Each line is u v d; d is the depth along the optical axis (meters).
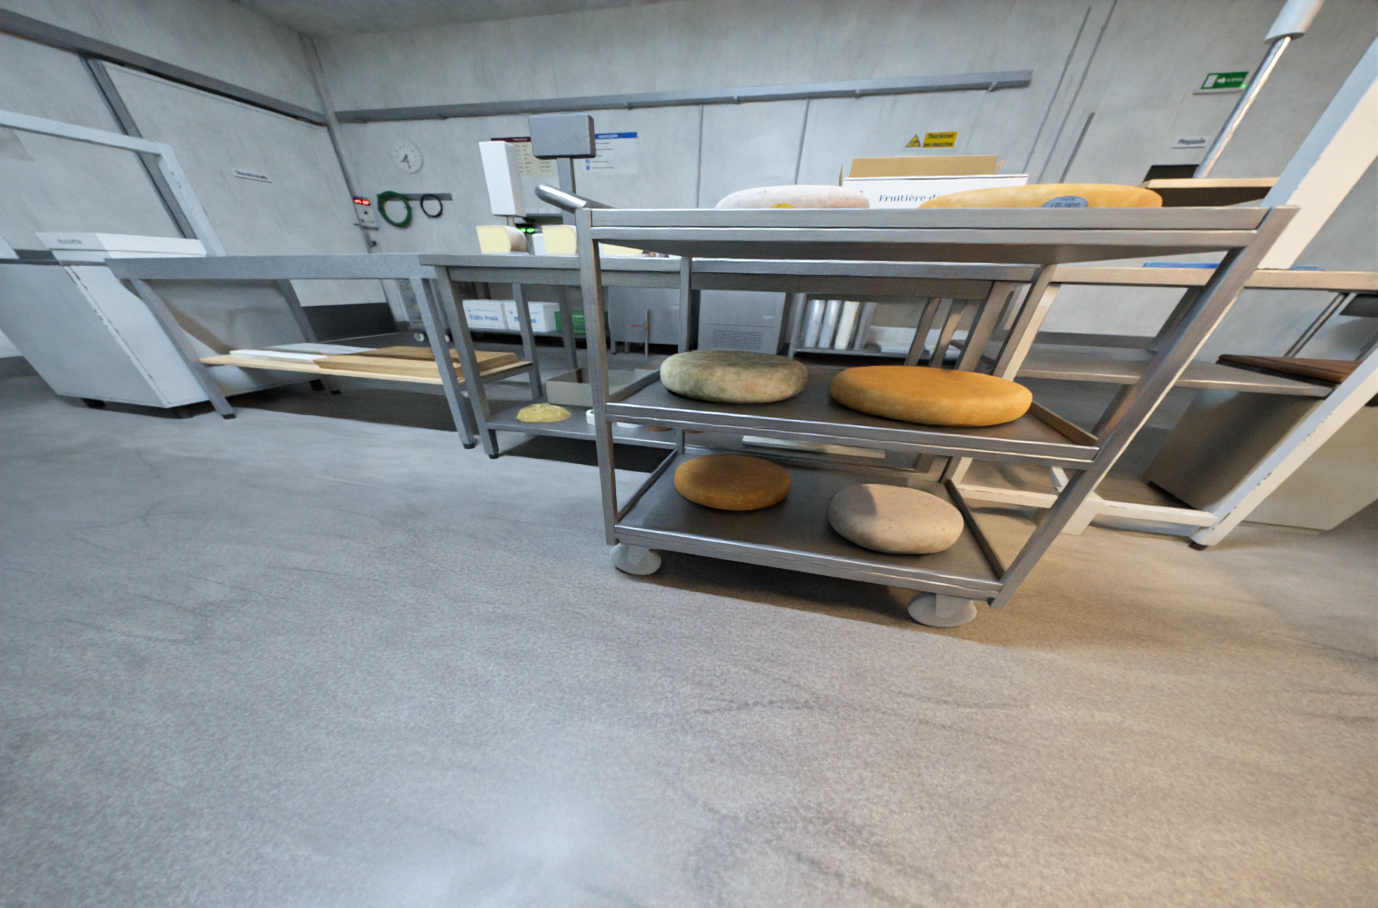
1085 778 0.673
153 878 0.534
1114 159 3.045
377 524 1.286
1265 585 1.131
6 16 2.404
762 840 0.587
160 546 1.158
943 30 2.929
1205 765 0.696
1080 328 3.650
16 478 1.494
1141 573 1.164
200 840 0.571
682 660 0.860
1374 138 0.762
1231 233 0.470
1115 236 0.494
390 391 2.686
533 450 1.856
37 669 0.801
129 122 2.904
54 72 2.652
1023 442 0.648
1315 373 1.172
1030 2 2.776
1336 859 0.585
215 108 3.263
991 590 0.816
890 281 1.084
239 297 2.181
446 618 0.946
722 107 3.424
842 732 0.731
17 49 2.523
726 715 0.754
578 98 3.523
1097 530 1.366
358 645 0.872
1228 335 3.280
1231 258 0.486
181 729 0.706
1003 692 0.811
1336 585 1.139
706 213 0.576
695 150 3.621
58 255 1.923
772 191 0.702
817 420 0.789
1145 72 2.828
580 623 0.943
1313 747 0.729
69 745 0.678
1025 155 3.178
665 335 3.899
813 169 3.510
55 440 1.816
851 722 0.748
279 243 3.809
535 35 3.442
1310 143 0.809
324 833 0.581
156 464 1.627
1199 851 0.589
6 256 1.728
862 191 1.012
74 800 0.609
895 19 2.951
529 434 2.038
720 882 0.545
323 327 4.286
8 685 0.770
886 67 3.089
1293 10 0.924
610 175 3.865
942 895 0.539
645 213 0.593
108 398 2.080
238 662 0.827
